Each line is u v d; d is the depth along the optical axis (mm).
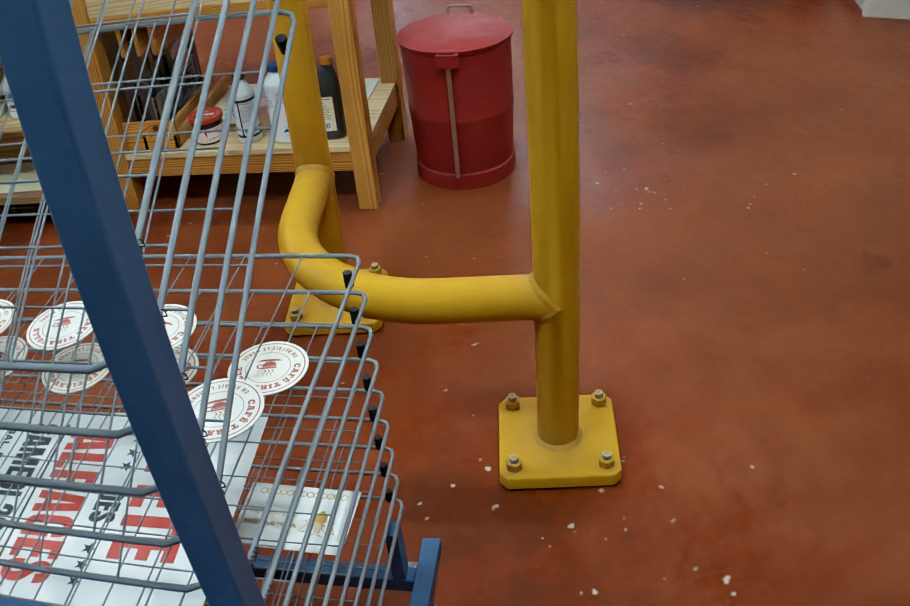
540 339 1610
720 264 2237
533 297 1548
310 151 1950
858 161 2600
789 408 1813
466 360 2033
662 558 1553
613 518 1638
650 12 3746
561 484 1698
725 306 2101
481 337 2093
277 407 1963
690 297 2141
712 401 1854
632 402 1876
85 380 639
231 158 2568
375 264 2265
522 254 2348
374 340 2120
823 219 2362
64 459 1108
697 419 1817
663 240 2344
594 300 2166
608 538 1602
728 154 2687
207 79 660
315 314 2166
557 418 1701
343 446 1325
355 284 1604
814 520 1577
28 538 1003
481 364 2017
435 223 2507
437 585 1556
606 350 2016
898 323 1989
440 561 1597
